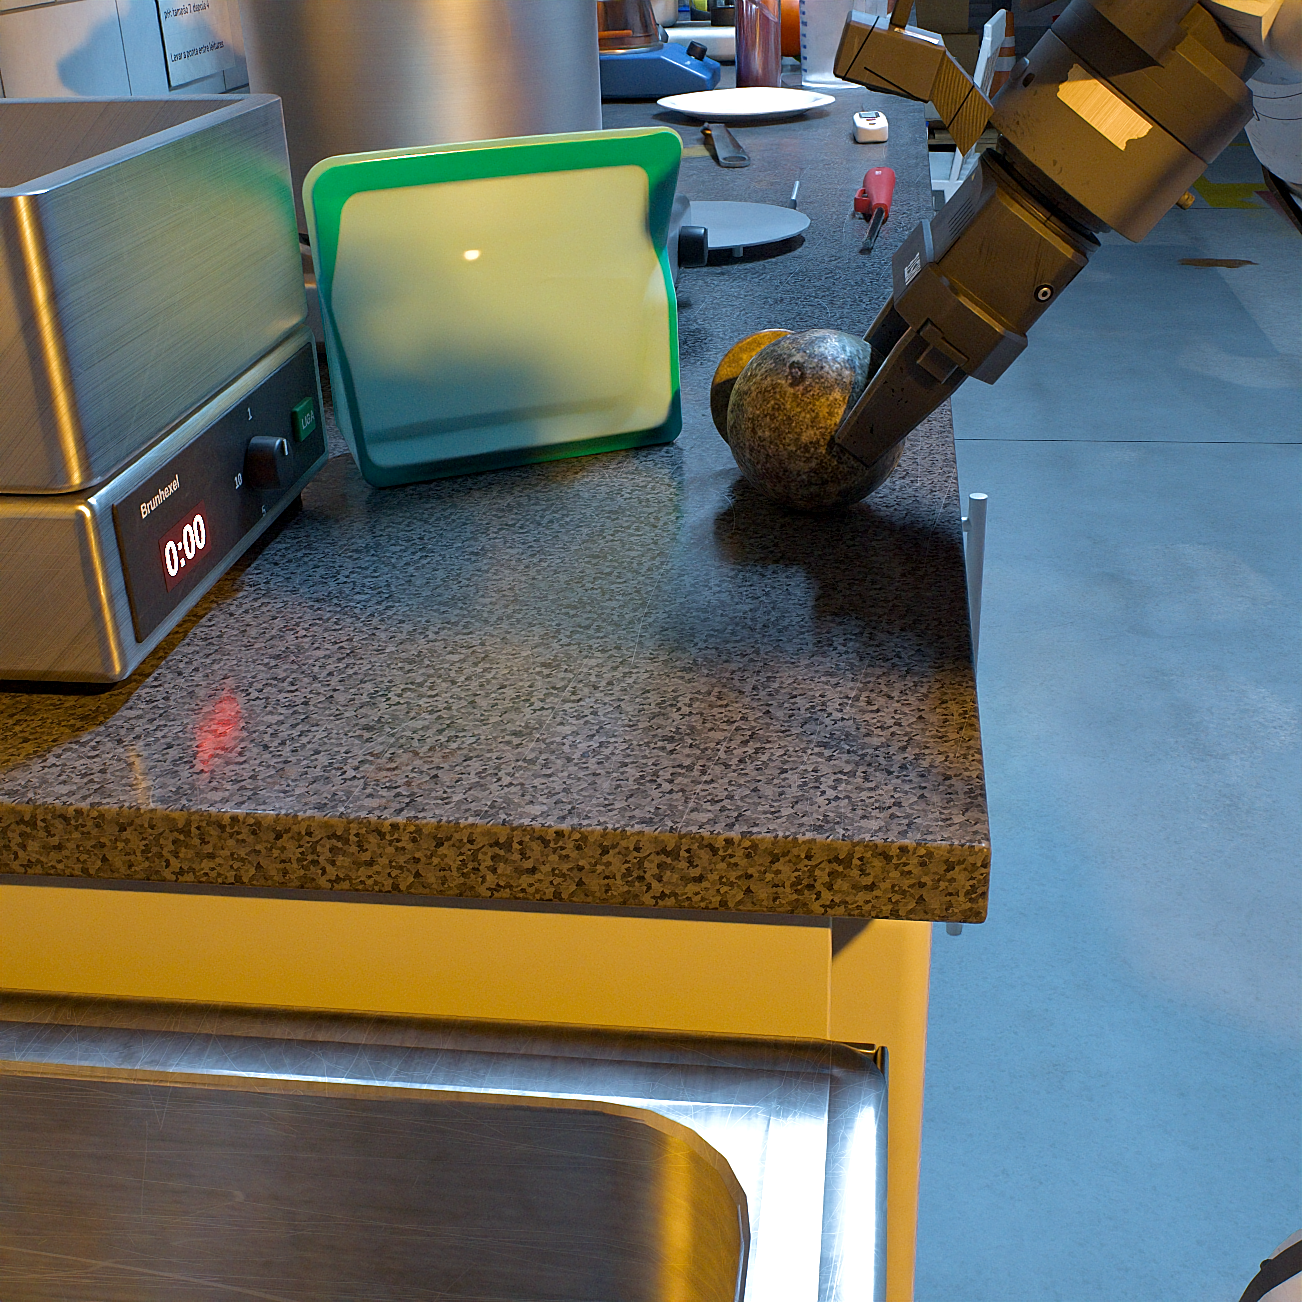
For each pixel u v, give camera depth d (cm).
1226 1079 172.3
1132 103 64.2
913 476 81.1
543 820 53.1
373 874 54.3
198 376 65.8
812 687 60.9
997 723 244.1
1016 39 1036.1
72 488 57.3
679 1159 49.0
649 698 60.5
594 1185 50.8
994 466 345.7
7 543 58.2
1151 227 68.5
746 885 52.5
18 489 57.3
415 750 57.6
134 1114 52.3
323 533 76.8
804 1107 49.3
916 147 171.2
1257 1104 168.8
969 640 64.2
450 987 57.3
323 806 54.3
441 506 79.5
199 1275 54.8
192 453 65.0
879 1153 47.3
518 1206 51.6
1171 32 62.1
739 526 75.8
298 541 76.0
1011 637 270.5
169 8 138.5
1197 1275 148.9
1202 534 308.0
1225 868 207.7
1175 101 63.9
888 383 69.7
